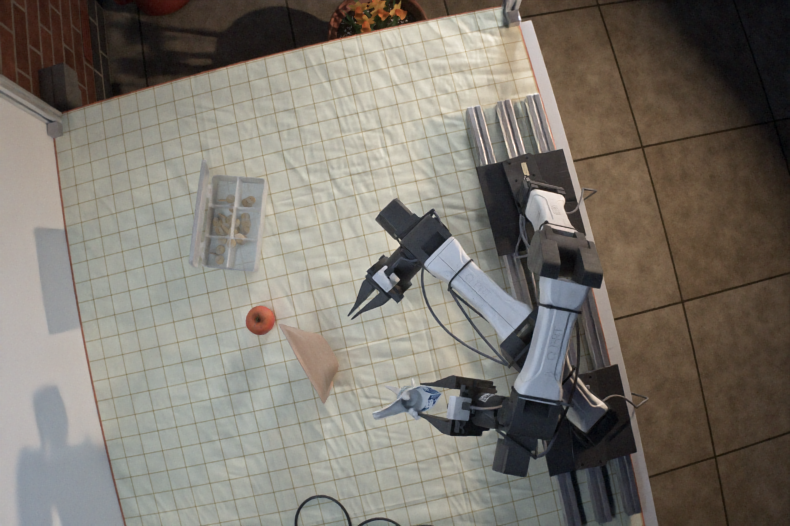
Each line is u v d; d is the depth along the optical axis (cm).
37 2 170.8
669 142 221.2
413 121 133.1
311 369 108.7
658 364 213.0
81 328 128.2
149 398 126.8
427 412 126.9
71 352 121.7
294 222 130.8
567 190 128.0
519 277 126.9
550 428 86.0
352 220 130.8
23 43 159.1
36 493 96.7
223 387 127.2
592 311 126.1
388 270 102.0
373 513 124.7
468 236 130.6
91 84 203.9
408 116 133.2
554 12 226.0
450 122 133.1
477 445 126.3
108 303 128.8
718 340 213.9
